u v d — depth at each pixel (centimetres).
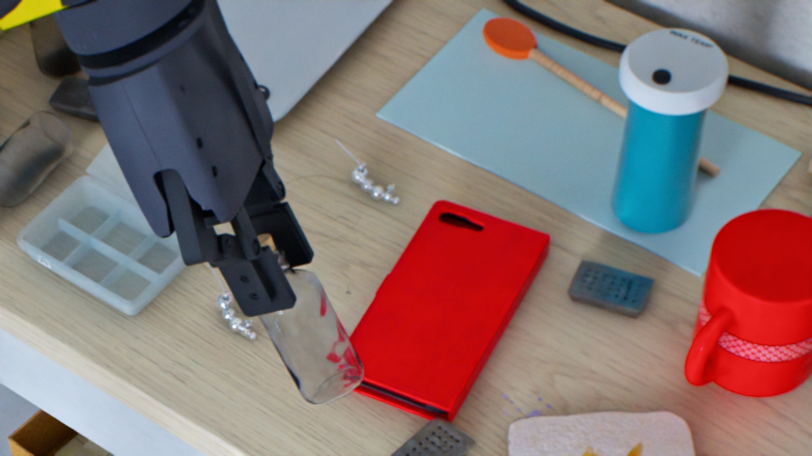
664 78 121.4
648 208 130.2
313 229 135.9
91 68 97.6
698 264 130.3
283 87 141.9
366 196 137.2
